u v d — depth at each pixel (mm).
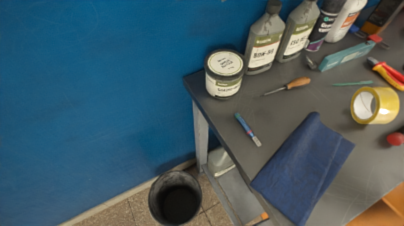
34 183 782
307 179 504
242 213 1121
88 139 739
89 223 1236
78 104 602
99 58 525
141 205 1292
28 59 448
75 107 605
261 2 641
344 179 508
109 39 500
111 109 681
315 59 749
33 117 563
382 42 790
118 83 614
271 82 687
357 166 527
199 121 836
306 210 465
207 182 1372
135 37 528
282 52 704
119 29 493
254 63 657
